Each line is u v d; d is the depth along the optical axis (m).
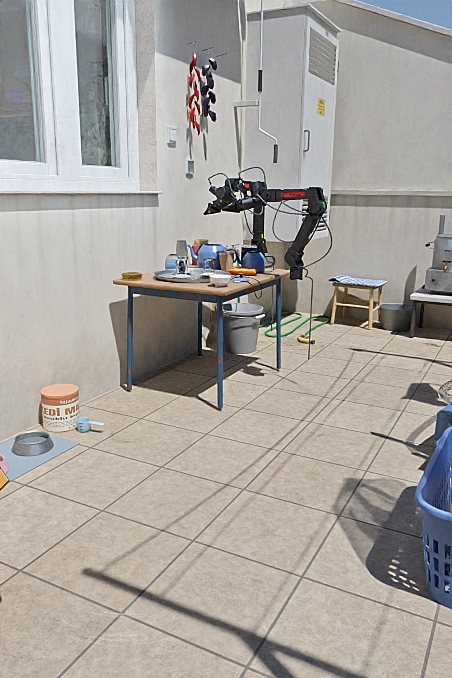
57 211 2.375
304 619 1.340
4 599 1.394
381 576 1.493
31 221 2.259
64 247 2.438
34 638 1.275
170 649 1.248
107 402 2.683
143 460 2.114
